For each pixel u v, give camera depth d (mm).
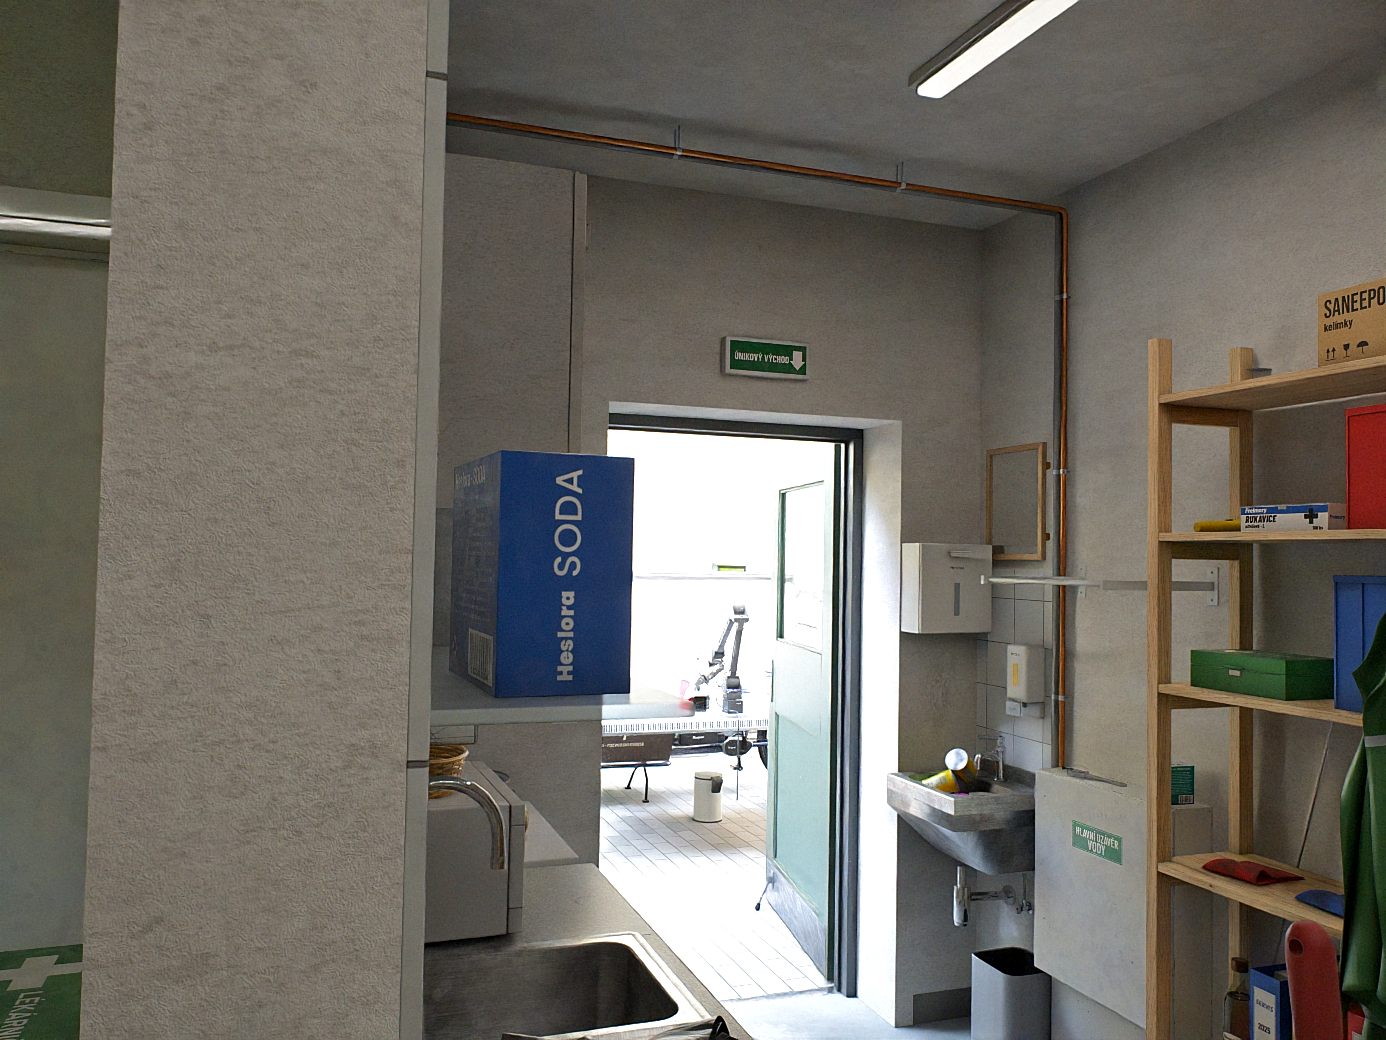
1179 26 2340
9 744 1621
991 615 3633
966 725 3732
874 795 3776
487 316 1476
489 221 1481
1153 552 2569
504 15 2347
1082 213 3317
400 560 383
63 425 1657
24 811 1625
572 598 575
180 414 360
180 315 361
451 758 2031
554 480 572
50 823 1636
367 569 379
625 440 8806
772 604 4908
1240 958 2414
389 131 385
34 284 1649
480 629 596
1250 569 2653
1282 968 2312
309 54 377
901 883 3629
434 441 388
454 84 2699
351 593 377
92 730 348
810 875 4255
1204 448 2838
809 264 3575
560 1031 1955
